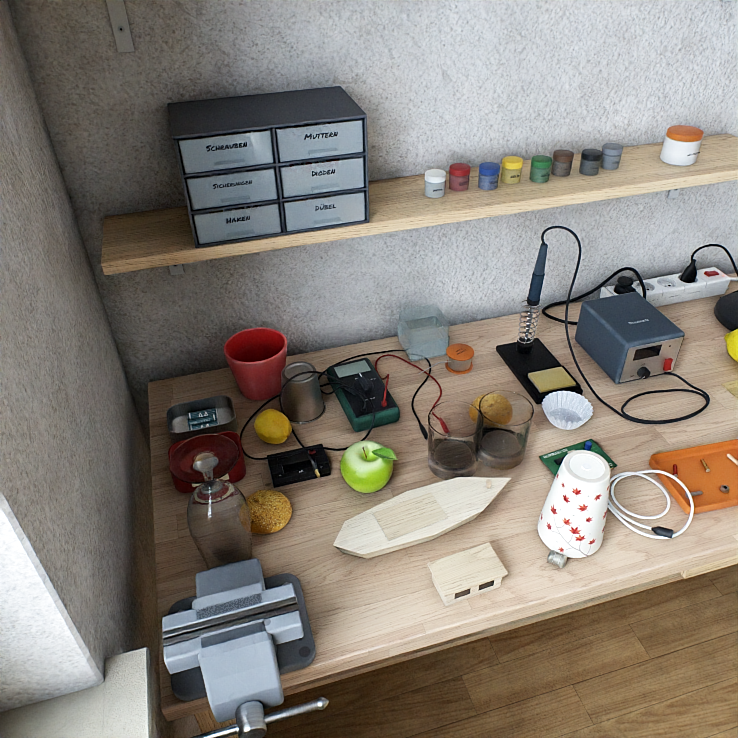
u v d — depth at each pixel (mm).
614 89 1156
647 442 1070
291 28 954
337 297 1251
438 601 852
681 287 1367
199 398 1179
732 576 1787
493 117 1123
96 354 973
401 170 1134
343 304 1264
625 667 1597
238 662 680
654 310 1202
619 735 1474
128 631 828
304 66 990
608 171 1138
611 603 1731
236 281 1171
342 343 1319
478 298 1349
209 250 950
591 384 1188
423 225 1025
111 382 1051
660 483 1001
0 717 648
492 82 1086
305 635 803
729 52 1177
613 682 1567
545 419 1118
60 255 861
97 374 951
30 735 634
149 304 1149
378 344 1297
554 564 892
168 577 888
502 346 1264
